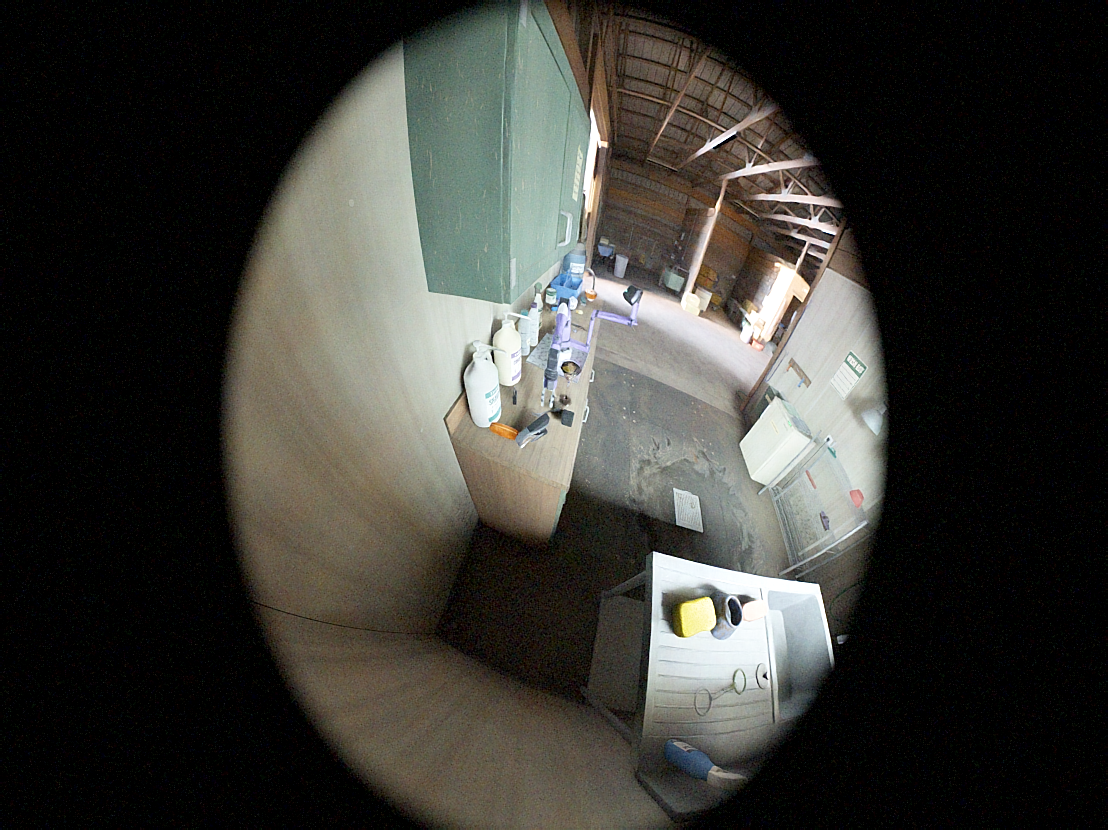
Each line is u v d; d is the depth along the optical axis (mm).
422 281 529
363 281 345
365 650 373
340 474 382
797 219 2878
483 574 1324
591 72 1419
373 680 294
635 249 8306
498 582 1311
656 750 334
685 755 268
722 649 489
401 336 510
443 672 588
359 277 332
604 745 468
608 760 380
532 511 1067
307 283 223
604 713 620
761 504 1883
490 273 487
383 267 386
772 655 434
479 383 782
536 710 636
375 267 364
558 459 883
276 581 205
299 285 209
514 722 480
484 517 1409
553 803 204
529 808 181
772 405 1845
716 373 3609
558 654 1095
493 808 161
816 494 1326
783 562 1453
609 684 867
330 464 350
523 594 1289
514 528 1333
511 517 1222
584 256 2067
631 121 4471
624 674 897
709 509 1808
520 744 373
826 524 1049
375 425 481
